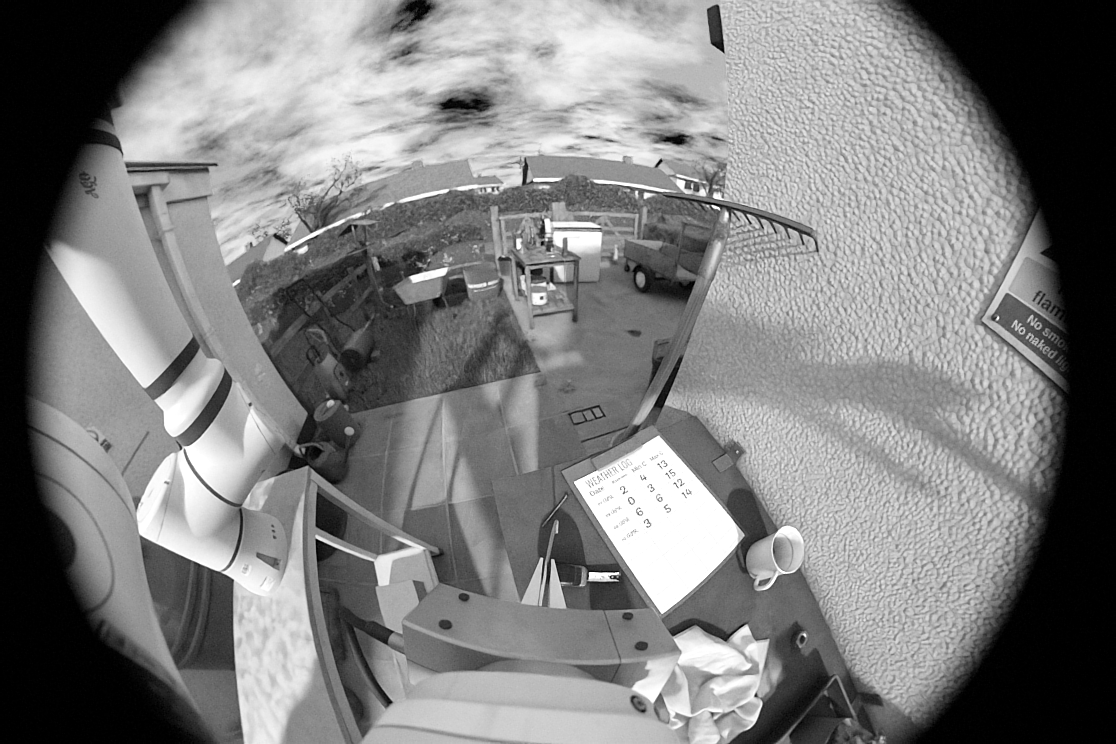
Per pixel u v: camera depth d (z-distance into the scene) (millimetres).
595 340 2437
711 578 250
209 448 108
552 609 92
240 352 771
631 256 3548
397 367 2202
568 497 393
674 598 237
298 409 1382
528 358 2228
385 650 499
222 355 561
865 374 135
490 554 1012
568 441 1547
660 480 401
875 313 106
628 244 3516
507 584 895
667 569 277
